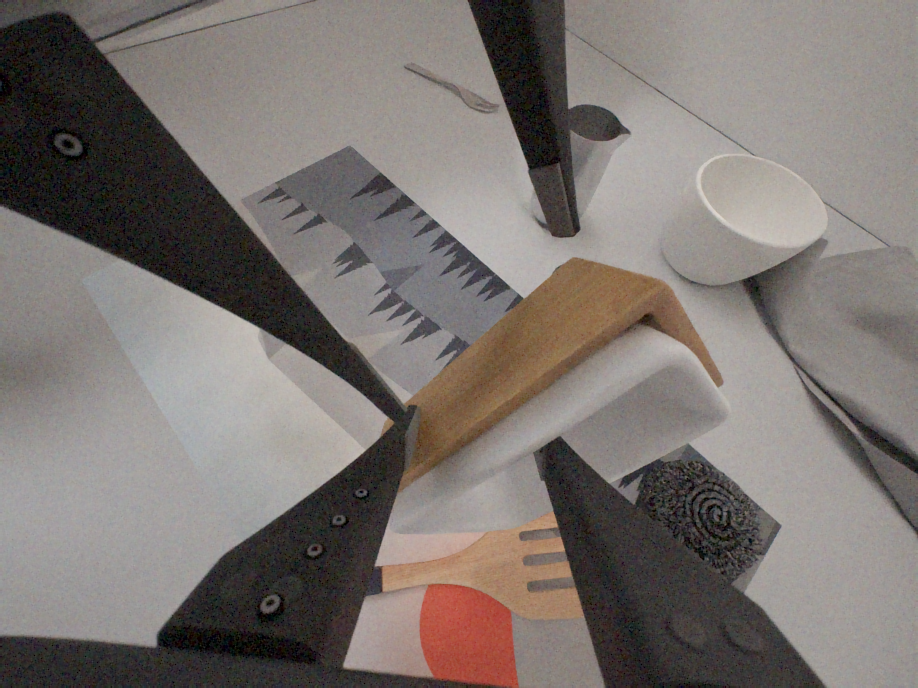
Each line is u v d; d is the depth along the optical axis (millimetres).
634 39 524
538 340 103
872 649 252
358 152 438
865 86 376
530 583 255
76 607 236
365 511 71
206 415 292
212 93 470
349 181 414
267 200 394
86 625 232
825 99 404
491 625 243
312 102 474
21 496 261
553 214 120
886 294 345
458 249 381
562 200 114
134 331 319
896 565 276
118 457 276
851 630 256
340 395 305
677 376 95
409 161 437
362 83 498
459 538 265
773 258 315
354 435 292
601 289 95
